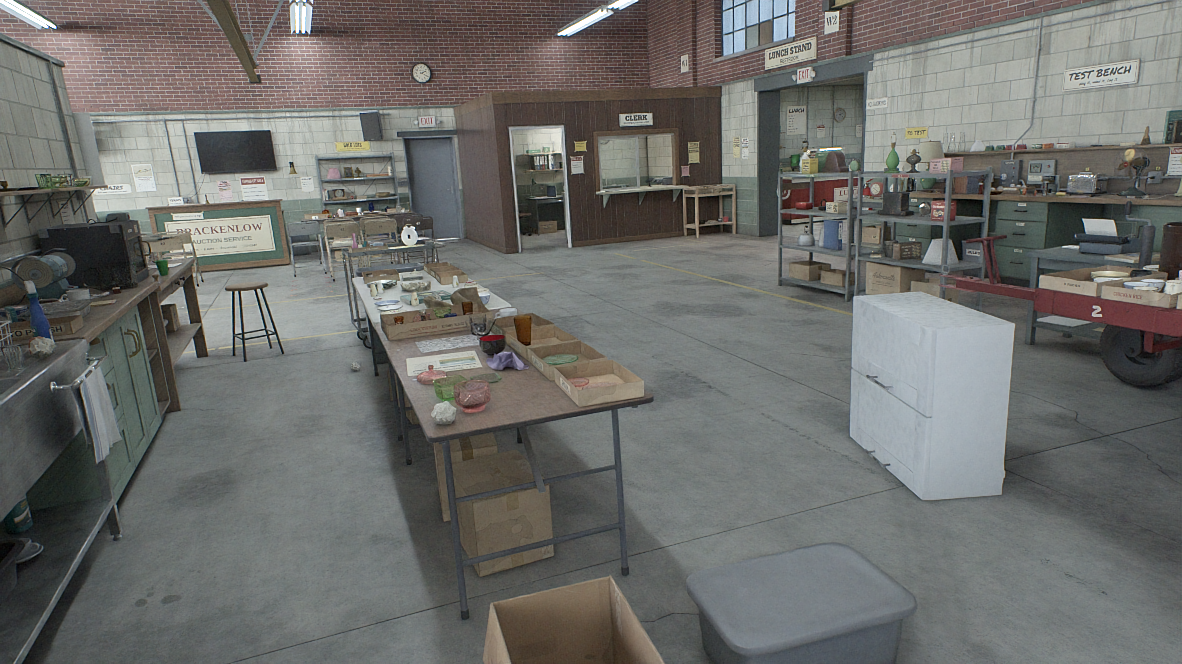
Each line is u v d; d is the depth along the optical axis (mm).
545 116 12226
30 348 2792
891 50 9472
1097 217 7251
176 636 2579
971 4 8434
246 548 3143
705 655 2313
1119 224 7150
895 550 2841
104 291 4426
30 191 4093
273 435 4468
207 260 12162
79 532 2947
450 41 14473
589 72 15592
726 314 6999
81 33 12408
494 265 11186
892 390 3411
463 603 2547
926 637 2346
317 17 13578
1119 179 6606
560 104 12276
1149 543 2813
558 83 15402
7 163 4477
